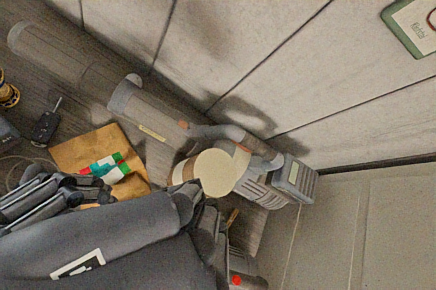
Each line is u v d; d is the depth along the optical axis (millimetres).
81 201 176
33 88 439
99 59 512
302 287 467
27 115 424
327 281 431
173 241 80
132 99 418
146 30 433
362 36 286
